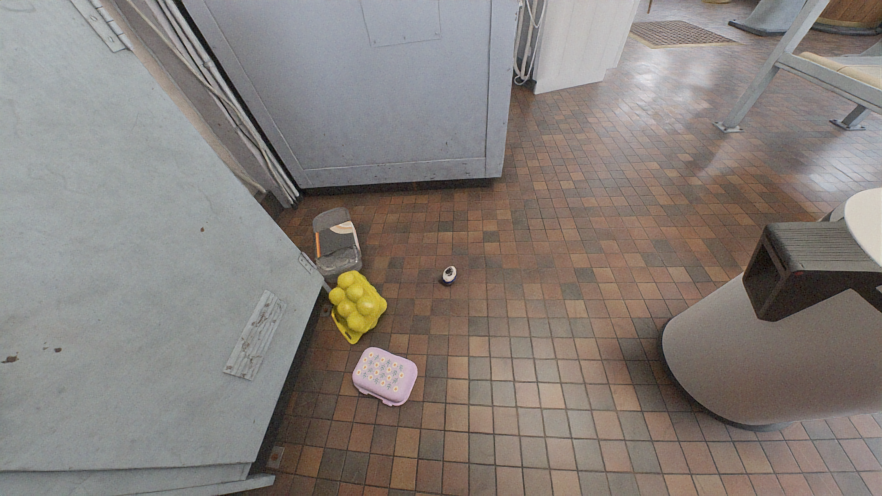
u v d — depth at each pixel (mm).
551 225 879
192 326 359
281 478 517
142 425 290
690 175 959
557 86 1575
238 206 441
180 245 345
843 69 727
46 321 218
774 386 361
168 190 330
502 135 851
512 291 737
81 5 235
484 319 694
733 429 476
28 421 201
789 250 282
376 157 959
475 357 634
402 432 550
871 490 383
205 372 374
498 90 741
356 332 687
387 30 645
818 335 294
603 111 1351
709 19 2386
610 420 518
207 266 384
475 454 511
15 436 193
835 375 290
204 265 379
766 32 1922
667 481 444
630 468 464
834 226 276
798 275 271
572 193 968
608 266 751
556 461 487
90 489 245
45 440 210
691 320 509
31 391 205
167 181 328
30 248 209
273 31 658
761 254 339
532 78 1537
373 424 566
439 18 620
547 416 537
